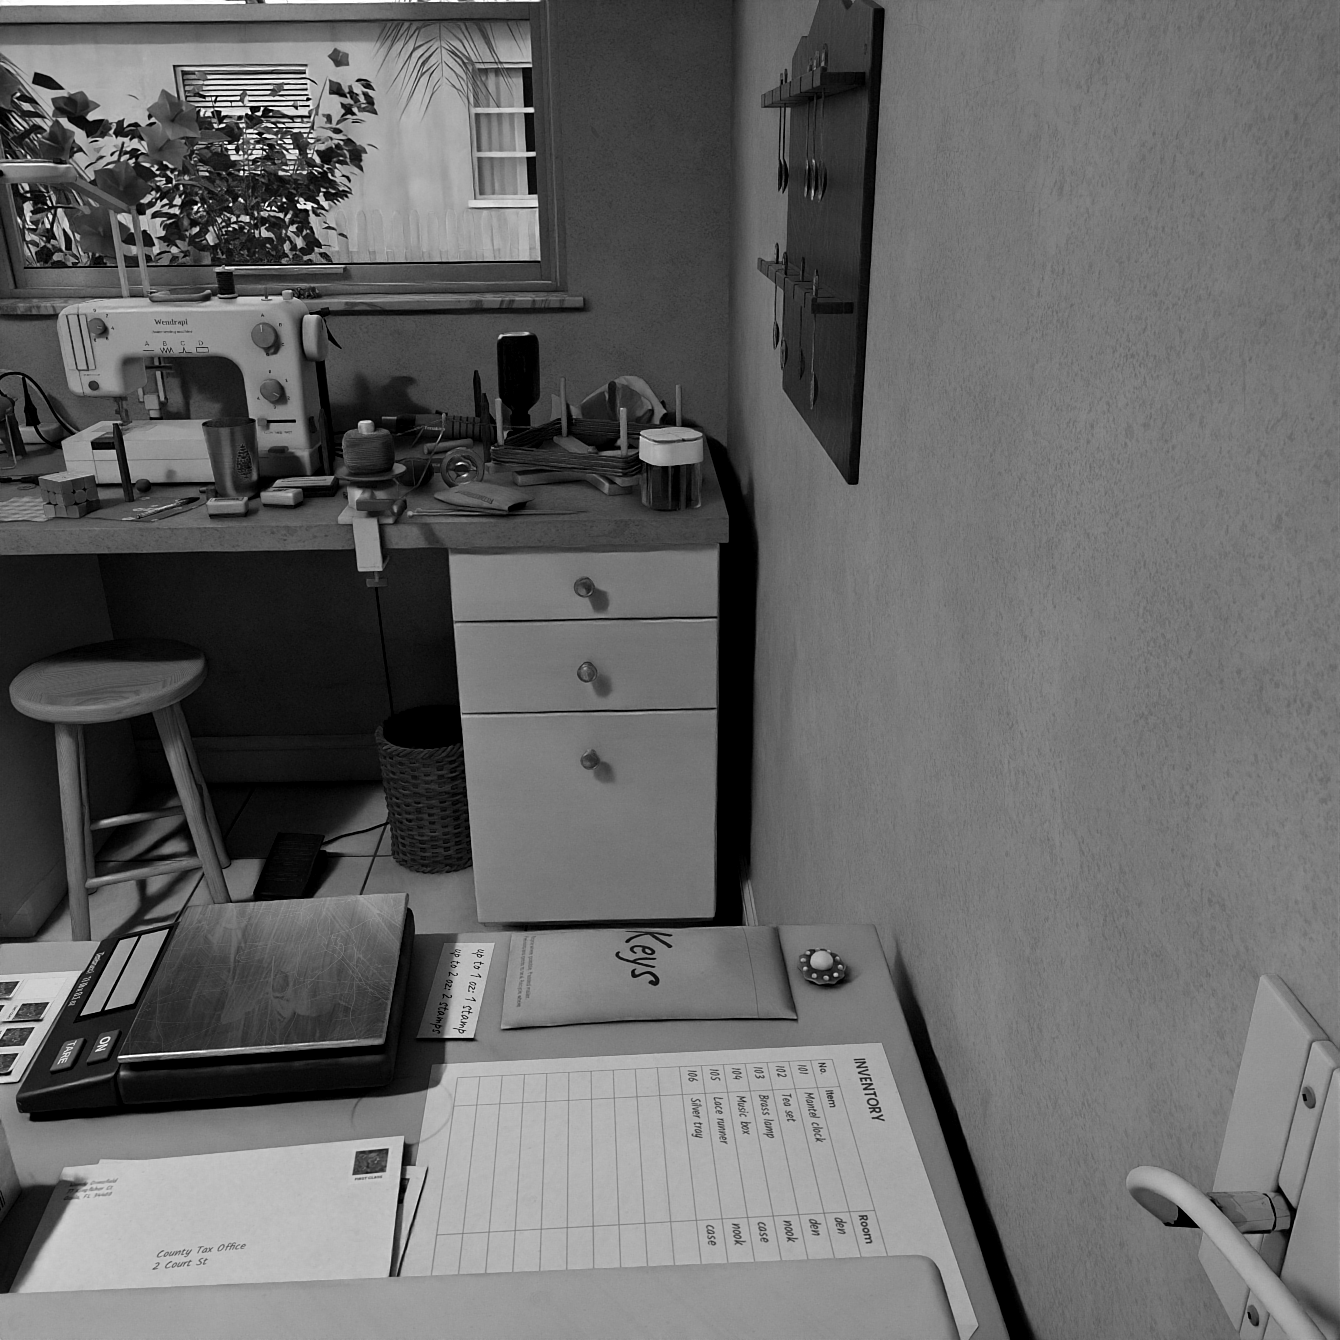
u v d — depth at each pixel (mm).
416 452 2138
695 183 2188
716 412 2349
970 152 665
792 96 1066
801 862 1407
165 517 1757
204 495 1875
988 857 656
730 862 2306
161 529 1716
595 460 1816
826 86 922
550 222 2301
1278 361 354
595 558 1763
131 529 1715
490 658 1820
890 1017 783
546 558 1762
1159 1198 344
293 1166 664
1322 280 331
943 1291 365
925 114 763
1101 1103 501
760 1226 630
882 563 920
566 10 2075
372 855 2345
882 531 917
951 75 701
